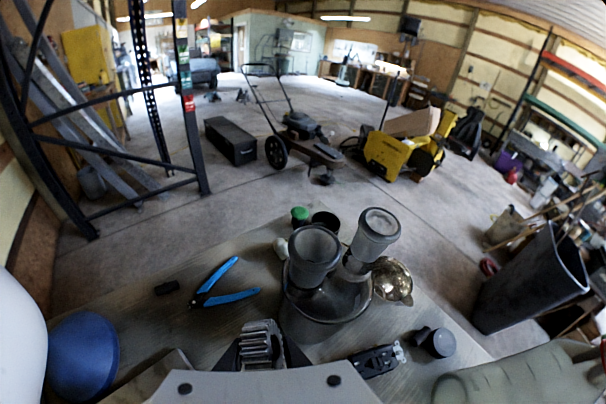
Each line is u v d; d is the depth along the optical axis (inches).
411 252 55.51
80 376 5.14
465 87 178.83
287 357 4.35
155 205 57.47
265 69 280.55
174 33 30.41
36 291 24.14
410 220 66.29
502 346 32.59
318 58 320.61
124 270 39.80
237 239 15.31
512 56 119.80
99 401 5.10
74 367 5.12
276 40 256.37
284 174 77.65
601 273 19.31
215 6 283.64
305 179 76.73
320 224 17.54
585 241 27.67
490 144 168.14
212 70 163.91
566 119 81.79
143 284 11.23
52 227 38.74
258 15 214.53
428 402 7.53
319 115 141.42
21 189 27.40
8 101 14.18
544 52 74.60
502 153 118.19
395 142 69.27
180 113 123.52
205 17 289.30
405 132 77.48
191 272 12.65
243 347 4.62
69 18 45.08
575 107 86.07
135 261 42.30
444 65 182.57
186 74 37.33
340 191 73.69
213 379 2.47
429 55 190.50
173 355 8.17
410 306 9.87
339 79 266.41
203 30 305.86
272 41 254.05
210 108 133.86
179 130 101.22
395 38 211.98
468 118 119.43
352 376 2.58
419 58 202.27
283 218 17.57
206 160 79.73
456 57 166.68
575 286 16.13
